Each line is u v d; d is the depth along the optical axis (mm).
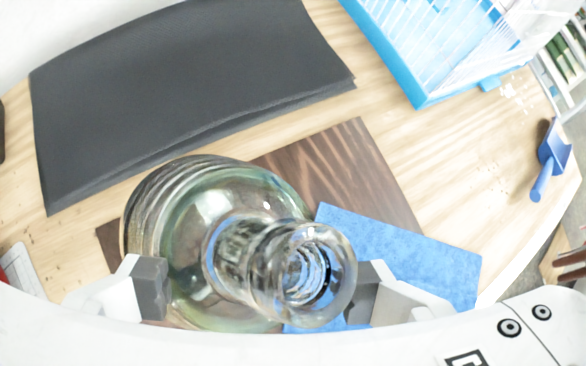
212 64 378
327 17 441
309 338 64
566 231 1554
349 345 61
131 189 319
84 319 57
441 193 385
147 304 96
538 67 1405
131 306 92
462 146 415
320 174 359
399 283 100
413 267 341
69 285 270
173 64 366
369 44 439
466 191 394
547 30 336
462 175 400
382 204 362
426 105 420
